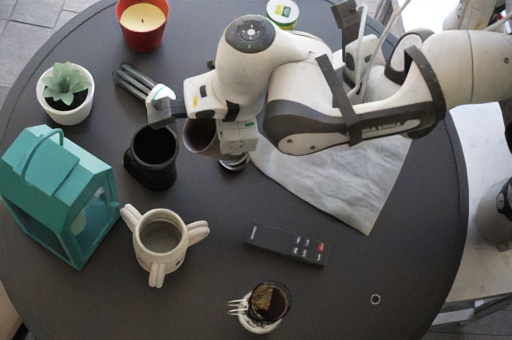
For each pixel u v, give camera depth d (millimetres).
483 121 1415
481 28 961
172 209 1196
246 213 1189
